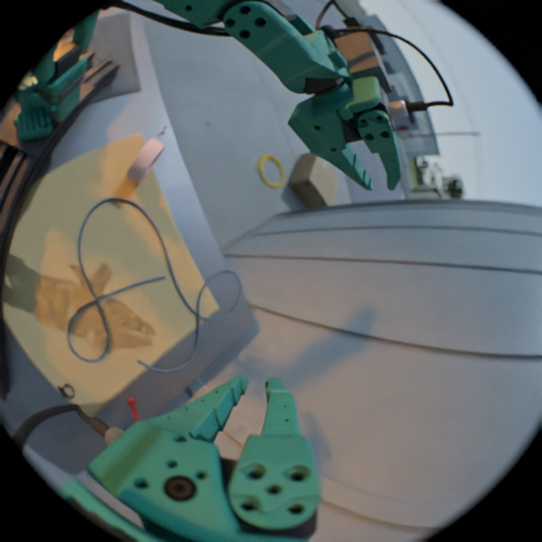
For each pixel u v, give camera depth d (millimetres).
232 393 87
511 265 244
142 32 117
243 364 397
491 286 260
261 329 487
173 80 862
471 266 345
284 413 66
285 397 78
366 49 58
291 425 57
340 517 78
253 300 610
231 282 386
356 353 326
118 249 228
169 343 292
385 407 210
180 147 1053
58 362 139
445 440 109
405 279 443
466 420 110
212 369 406
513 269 233
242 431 245
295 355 378
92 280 198
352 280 533
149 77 191
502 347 145
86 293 191
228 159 1342
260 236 1284
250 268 864
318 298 520
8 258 79
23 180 72
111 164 198
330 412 242
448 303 309
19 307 94
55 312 148
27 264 110
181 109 986
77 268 179
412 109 69
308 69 57
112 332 219
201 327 340
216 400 74
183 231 307
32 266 118
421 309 339
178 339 305
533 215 275
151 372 263
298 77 63
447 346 230
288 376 336
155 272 275
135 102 194
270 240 1130
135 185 235
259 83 1456
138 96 193
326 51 52
